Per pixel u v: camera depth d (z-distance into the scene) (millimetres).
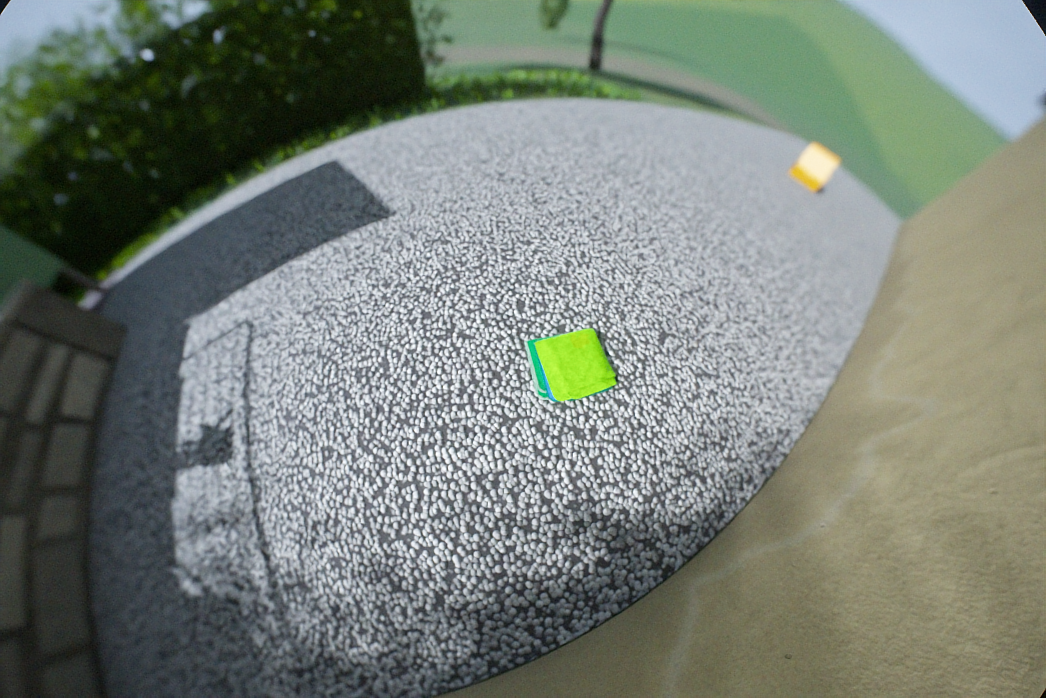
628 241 700
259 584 306
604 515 406
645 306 597
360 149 1023
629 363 531
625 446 459
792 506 302
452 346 538
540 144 993
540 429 471
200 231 807
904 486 153
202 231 804
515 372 517
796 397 502
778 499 343
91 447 326
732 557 301
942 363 203
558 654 289
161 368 485
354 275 624
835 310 657
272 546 344
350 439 448
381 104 1350
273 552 339
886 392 305
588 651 272
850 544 166
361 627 302
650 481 430
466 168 870
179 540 305
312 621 293
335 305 581
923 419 185
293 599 306
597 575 361
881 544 131
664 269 658
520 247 667
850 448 292
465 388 501
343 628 297
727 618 206
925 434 167
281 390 482
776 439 457
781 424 472
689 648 198
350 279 618
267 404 466
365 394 488
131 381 456
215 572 296
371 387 495
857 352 532
